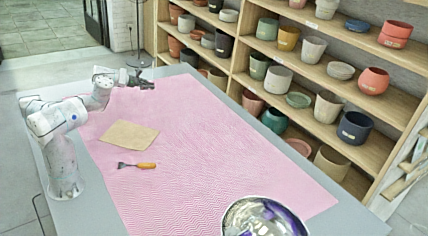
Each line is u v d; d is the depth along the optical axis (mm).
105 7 4038
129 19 4131
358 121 1753
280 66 2118
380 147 1695
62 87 2088
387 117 1399
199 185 1490
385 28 1387
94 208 1326
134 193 1411
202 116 1976
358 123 1757
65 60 3928
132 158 1590
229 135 1841
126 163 1555
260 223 1225
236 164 1639
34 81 3444
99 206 1337
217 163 1629
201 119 1947
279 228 1201
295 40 1885
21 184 2260
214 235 1277
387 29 1377
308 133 2275
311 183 1583
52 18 5122
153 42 4161
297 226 1147
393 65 1661
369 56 1758
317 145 2194
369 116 1852
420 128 1320
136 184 1456
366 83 1513
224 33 2485
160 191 1435
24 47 4121
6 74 3506
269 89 2065
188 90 2232
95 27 4418
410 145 1386
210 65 3090
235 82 2327
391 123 1389
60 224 1245
